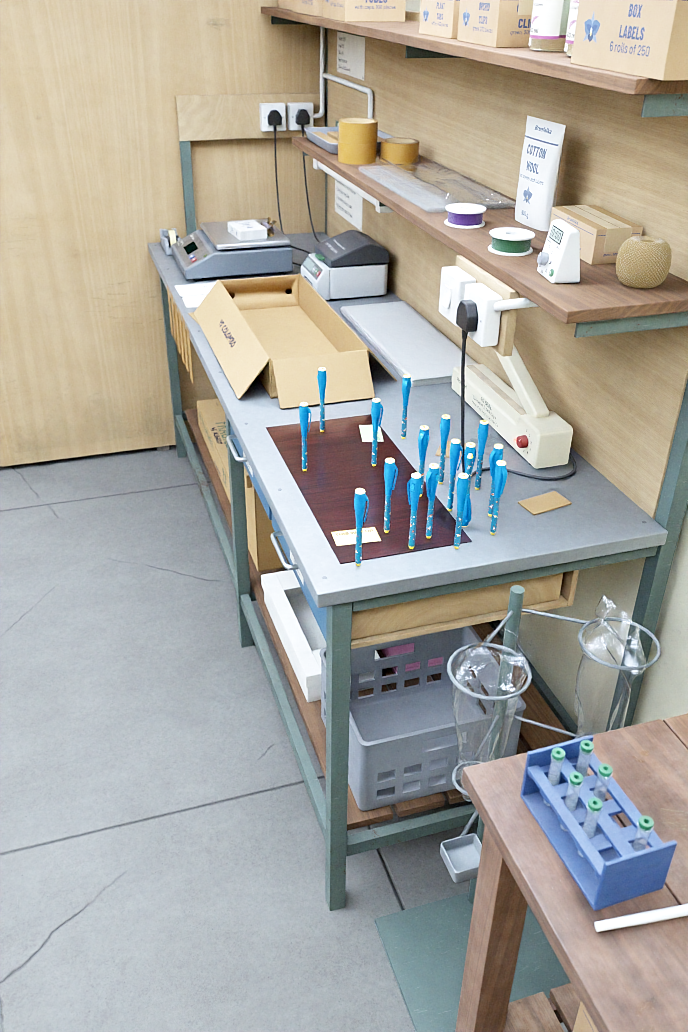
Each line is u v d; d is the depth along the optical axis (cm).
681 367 150.7
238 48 299.9
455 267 162.7
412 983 175.8
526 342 200.5
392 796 186.0
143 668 254.2
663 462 159.3
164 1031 168.2
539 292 139.5
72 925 186.3
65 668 253.7
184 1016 170.7
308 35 304.4
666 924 98.9
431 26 183.4
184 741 230.6
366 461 181.2
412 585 148.4
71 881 195.2
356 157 226.3
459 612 162.8
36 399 339.4
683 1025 89.5
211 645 263.2
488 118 202.1
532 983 176.2
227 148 314.8
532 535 158.9
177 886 194.5
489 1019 139.1
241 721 237.0
